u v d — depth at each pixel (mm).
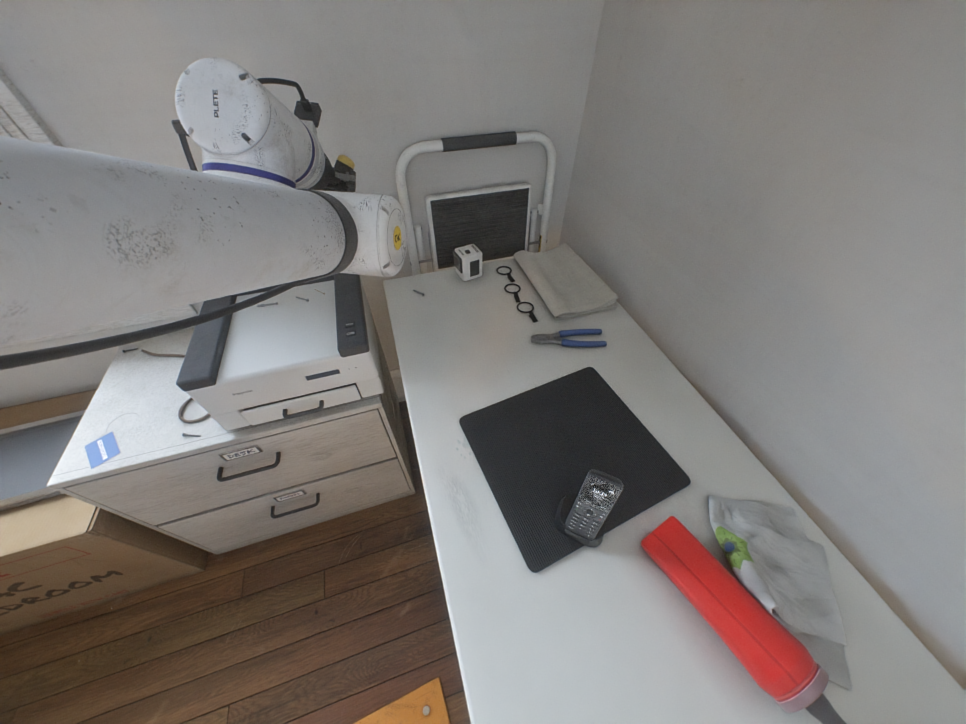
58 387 1057
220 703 933
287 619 1054
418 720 906
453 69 797
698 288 721
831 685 433
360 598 1091
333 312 825
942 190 384
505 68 826
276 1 643
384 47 734
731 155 596
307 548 1185
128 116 691
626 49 762
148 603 1077
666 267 791
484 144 896
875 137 425
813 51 463
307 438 860
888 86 406
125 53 632
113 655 995
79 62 623
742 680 435
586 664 444
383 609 1076
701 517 565
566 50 838
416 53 757
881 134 420
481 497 583
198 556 1118
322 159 536
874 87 417
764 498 586
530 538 537
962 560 434
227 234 218
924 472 450
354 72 748
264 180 416
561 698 423
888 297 446
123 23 607
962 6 346
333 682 962
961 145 366
